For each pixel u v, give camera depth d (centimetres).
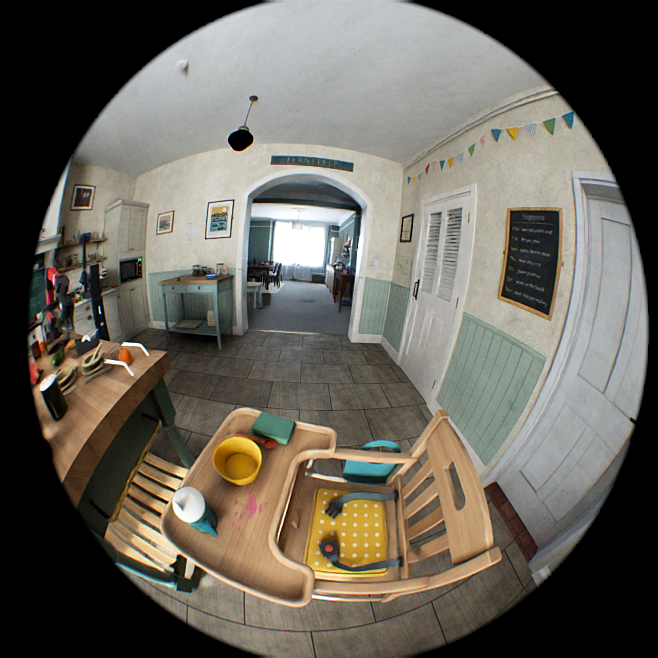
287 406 165.2
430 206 181.6
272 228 848.8
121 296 161.9
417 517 77.4
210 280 199.3
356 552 31.2
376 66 58.3
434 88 65.6
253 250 846.6
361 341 320.8
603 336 26.9
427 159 169.4
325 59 54.4
